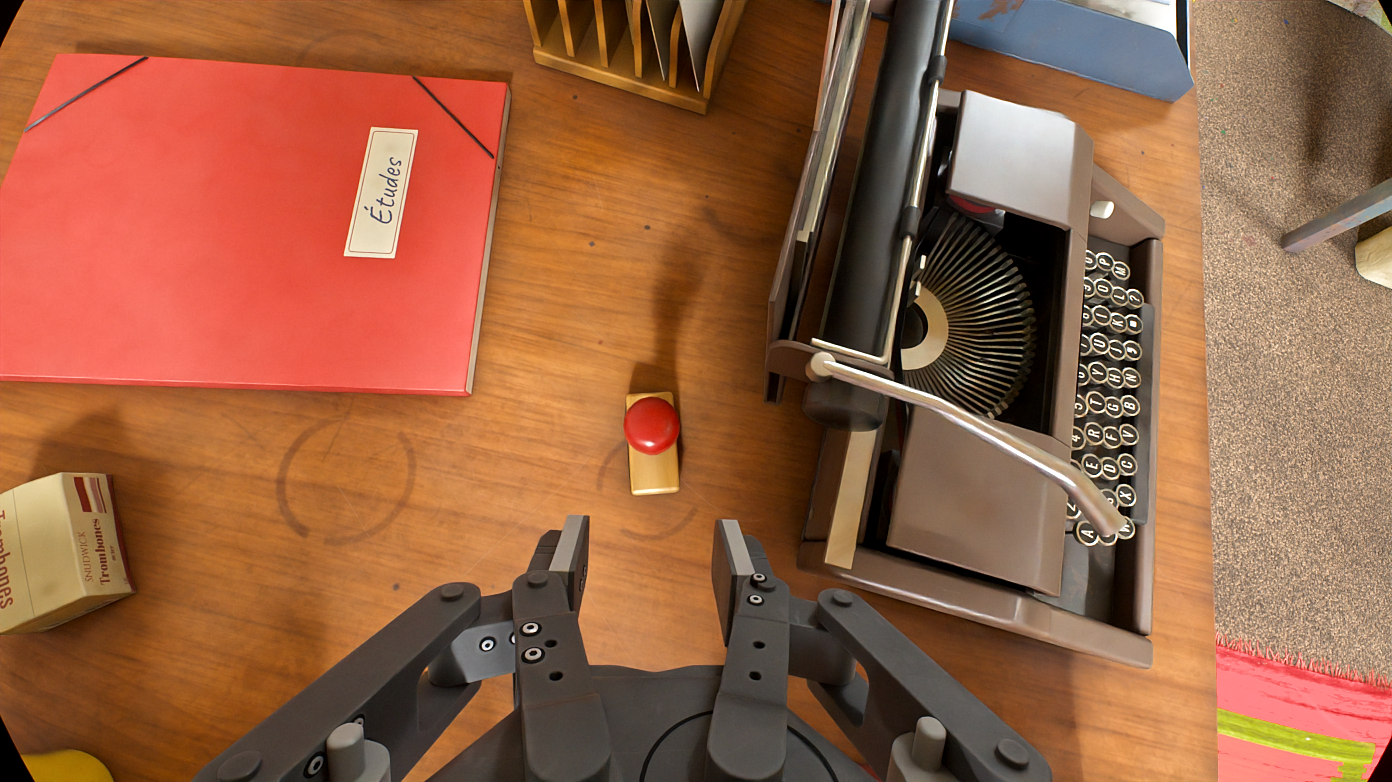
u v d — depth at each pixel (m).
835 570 0.263
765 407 0.363
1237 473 1.184
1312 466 1.204
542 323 0.366
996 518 0.255
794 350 0.248
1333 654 1.092
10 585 0.272
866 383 0.234
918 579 0.260
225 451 0.327
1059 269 0.327
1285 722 1.045
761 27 0.453
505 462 0.339
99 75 0.374
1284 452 1.207
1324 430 1.231
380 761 0.091
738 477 0.349
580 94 0.419
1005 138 0.317
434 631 0.112
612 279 0.379
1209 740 0.329
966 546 0.250
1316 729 1.046
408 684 0.104
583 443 0.347
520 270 0.375
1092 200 0.379
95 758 0.276
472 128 0.387
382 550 0.319
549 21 0.413
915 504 0.254
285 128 0.375
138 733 0.285
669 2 0.390
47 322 0.326
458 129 0.386
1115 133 0.454
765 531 0.341
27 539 0.279
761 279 0.389
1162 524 0.364
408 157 0.376
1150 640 0.313
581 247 0.384
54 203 0.346
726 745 0.082
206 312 0.336
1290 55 1.556
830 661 0.132
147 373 0.323
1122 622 0.325
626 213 0.394
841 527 0.267
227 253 0.347
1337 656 1.092
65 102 0.365
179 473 0.322
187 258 0.344
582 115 0.414
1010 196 0.306
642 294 0.378
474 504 0.331
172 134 0.366
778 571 0.335
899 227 0.275
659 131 0.416
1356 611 1.121
